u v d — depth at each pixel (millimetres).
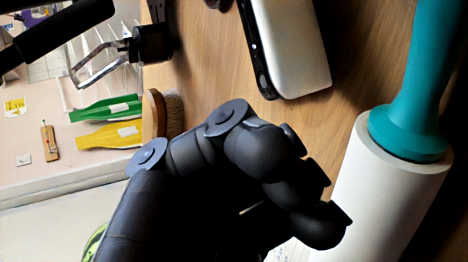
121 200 108
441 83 119
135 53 472
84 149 2164
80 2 400
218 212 125
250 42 270
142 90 2569
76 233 2352
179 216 111
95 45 2649
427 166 132
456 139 141
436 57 113
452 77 135
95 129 2287
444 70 115
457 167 144
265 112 307
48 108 2458
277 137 87
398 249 161
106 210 2282
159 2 444
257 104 317
